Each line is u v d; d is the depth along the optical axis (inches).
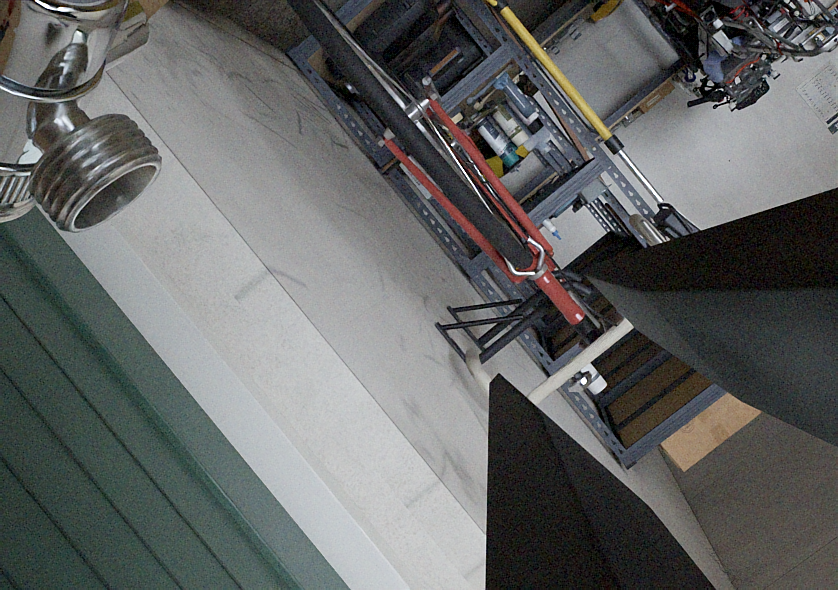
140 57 57.46
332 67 132.11
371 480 49.57
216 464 45.22
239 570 41.32
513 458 3.09
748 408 127.79
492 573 2.62
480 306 92.53
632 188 122.12
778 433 182.74
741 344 3.04
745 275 2.67
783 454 173.04
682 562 3.15
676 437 128.86
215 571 39.64
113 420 41.09
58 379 39.65
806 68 265.16
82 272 47.31
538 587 2.36
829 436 3.26
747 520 160.73
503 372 95.06
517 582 2.47
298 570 44.82
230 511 44.03
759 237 2.77
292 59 125.53
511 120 160.10
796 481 160.23
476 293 124.12
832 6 255.48
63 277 45.22
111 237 48.07
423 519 49.46
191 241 49.44
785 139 267.58
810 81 265.27
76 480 35.86
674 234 110.36
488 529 2.85
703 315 3.04
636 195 122.14
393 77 95.19
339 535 48.20
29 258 43.97
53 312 43.17
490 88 133.82
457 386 70.03
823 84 264.96
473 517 49.39
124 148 6.03
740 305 2.75
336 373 49.24
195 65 70.25
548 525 2.56
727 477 182.06
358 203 91.25
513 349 115.82
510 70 132.41
